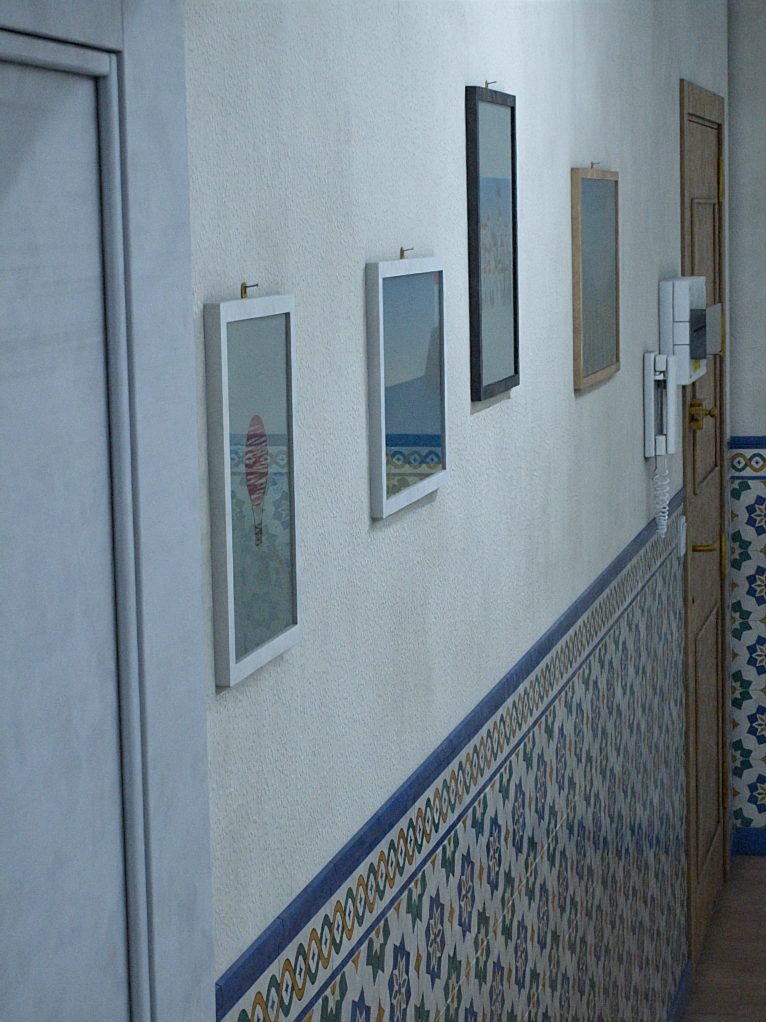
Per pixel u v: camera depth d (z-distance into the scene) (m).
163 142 1.233
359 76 2.594
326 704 2.465
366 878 2.634
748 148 6.922
